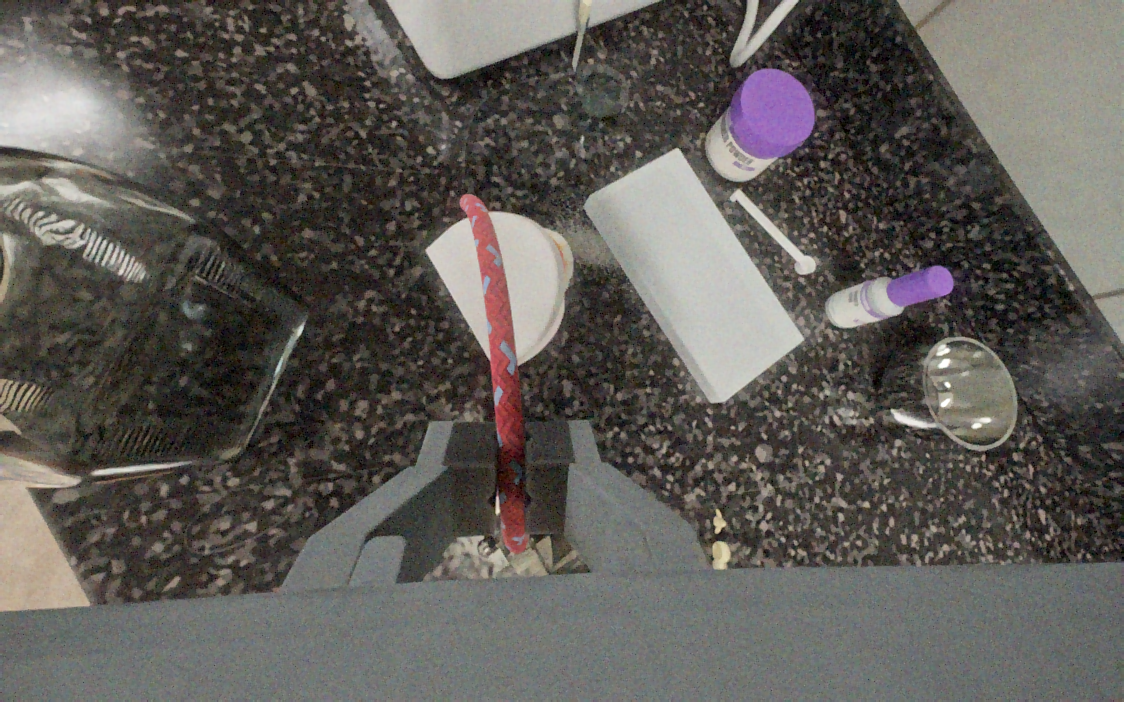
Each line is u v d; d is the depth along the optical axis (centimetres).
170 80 23.7
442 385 24.1
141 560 19.9
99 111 22.7
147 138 22.9
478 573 22.9
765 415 28.6
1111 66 23.7
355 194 24.9
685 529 6.8
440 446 8.6
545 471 8.4
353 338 23.5
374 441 22.8
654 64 31.5
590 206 27.2
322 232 24.1
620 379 26.7
